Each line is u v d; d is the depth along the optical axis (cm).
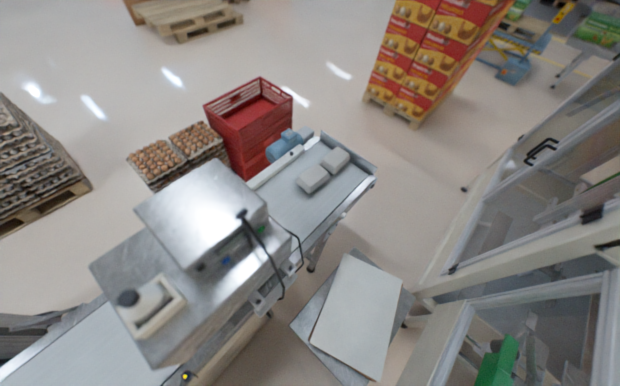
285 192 109.6
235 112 200.9
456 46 201.2
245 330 97.4
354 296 113.2
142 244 61.9
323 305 113.7
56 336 73.1
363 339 103.6
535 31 335.6
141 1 347.3
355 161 123.7
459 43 198.6
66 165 172.3
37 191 168.9
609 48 302.7
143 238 62.8
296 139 123.8
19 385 66.1
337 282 116.1
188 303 55.2
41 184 167.8
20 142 147.3
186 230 52.3
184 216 54.1
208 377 101.1
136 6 333.3
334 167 111.9
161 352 49.7
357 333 104.6
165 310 50.2
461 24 190.4
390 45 237.2
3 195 155.6
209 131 171.7
